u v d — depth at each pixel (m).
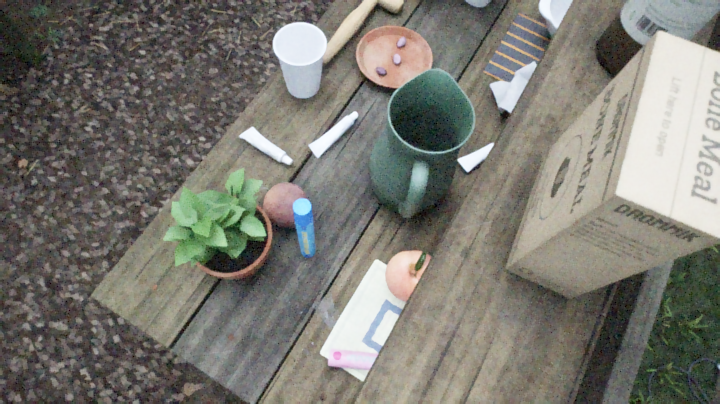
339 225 0.758
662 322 1.595
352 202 0.774
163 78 1.855
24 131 1.736
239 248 0.583
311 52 0.820
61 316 1.496
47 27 1.919
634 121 0.244
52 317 1.493
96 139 1.738
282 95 0.846
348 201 0.775
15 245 1.575
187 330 0.684
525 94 0.435
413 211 0.621
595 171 0.267
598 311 0.361
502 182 0.399
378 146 0.685
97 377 1.434
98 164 1.701
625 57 0.424
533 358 0.345
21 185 1.656
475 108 0.858
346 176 0.792
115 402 1.411
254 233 0.562
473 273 0.367
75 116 1.770
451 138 0.704
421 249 0.750
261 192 0.772
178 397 1.424
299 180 0.784
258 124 0.820
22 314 1.492
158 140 1.750
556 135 0.419
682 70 0.257
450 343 0.346
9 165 1.682
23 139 1.723
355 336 0.691
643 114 0.245
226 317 0.694
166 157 1.726
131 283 0.704
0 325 1.476
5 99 1.782
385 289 0.720
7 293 1.514
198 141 1.758
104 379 1.433
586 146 0.303
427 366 0.339
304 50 0.820
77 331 1.481
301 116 0.831
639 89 0.256
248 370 0.668
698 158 0.236
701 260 1.687
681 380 1.526
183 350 0.673
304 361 0.677
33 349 1.454
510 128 0.420
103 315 1.504
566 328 0.355
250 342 0.682
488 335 0.350
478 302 0.359
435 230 0.764
